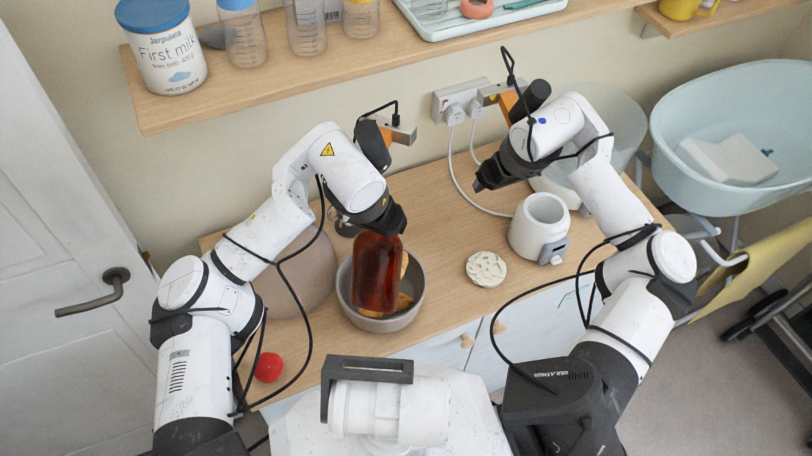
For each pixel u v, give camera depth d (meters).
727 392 2.046
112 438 1.680
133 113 1.033
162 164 1.156
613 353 0.666
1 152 0.790
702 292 1.828
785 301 1.919
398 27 0.965
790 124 1.819
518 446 0.631
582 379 0.616
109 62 0.936
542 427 0.620
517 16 0.971
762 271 1.740
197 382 0.642
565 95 0.845
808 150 1.778
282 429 0.604
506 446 0.610
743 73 1.708
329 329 1.218
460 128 1.490
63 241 0.974
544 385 0.624
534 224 1.247
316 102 1.205
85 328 1.195
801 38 1.832
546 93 0.827
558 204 1.288
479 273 1.296
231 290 0.741
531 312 1.435
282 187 0.737
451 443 0.593
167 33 0.765
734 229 2.107
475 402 0.621
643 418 1.983
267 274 1.294
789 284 2.190
